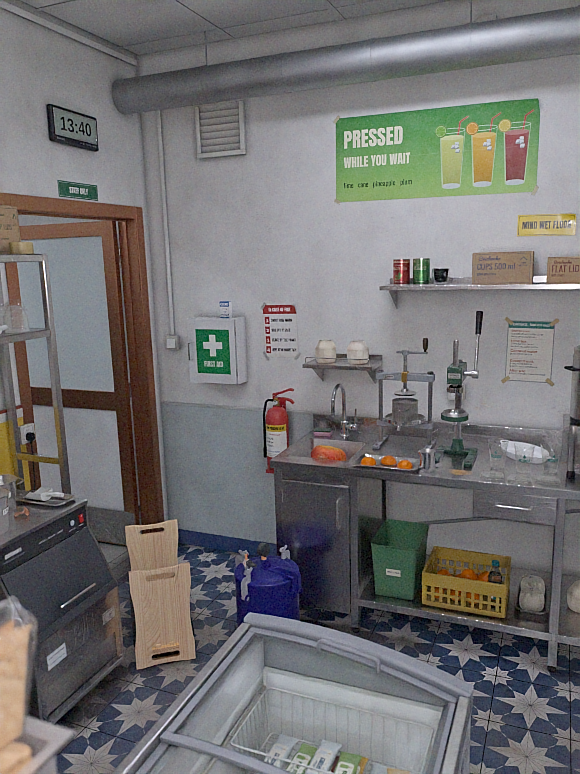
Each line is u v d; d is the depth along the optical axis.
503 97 3.045
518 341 3.227
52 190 3.169
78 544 2.753
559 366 3.178
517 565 3.448
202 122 3.630
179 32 3.373
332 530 3.122
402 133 3.248
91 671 2.728
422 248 3.320
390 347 3.484
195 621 3.342
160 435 4.142
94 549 2.813
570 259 2.895
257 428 3.889
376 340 3.506
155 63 3.690
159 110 3.722
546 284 2.934
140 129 3.793
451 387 2.996
